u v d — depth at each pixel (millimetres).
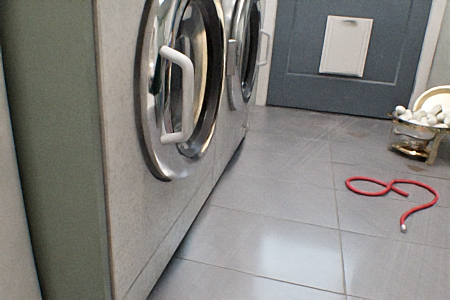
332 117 2477
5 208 517
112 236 600
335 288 900
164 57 587
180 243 1035
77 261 602
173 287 871
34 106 512
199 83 1009
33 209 586
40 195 570
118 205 601
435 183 1543
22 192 579
